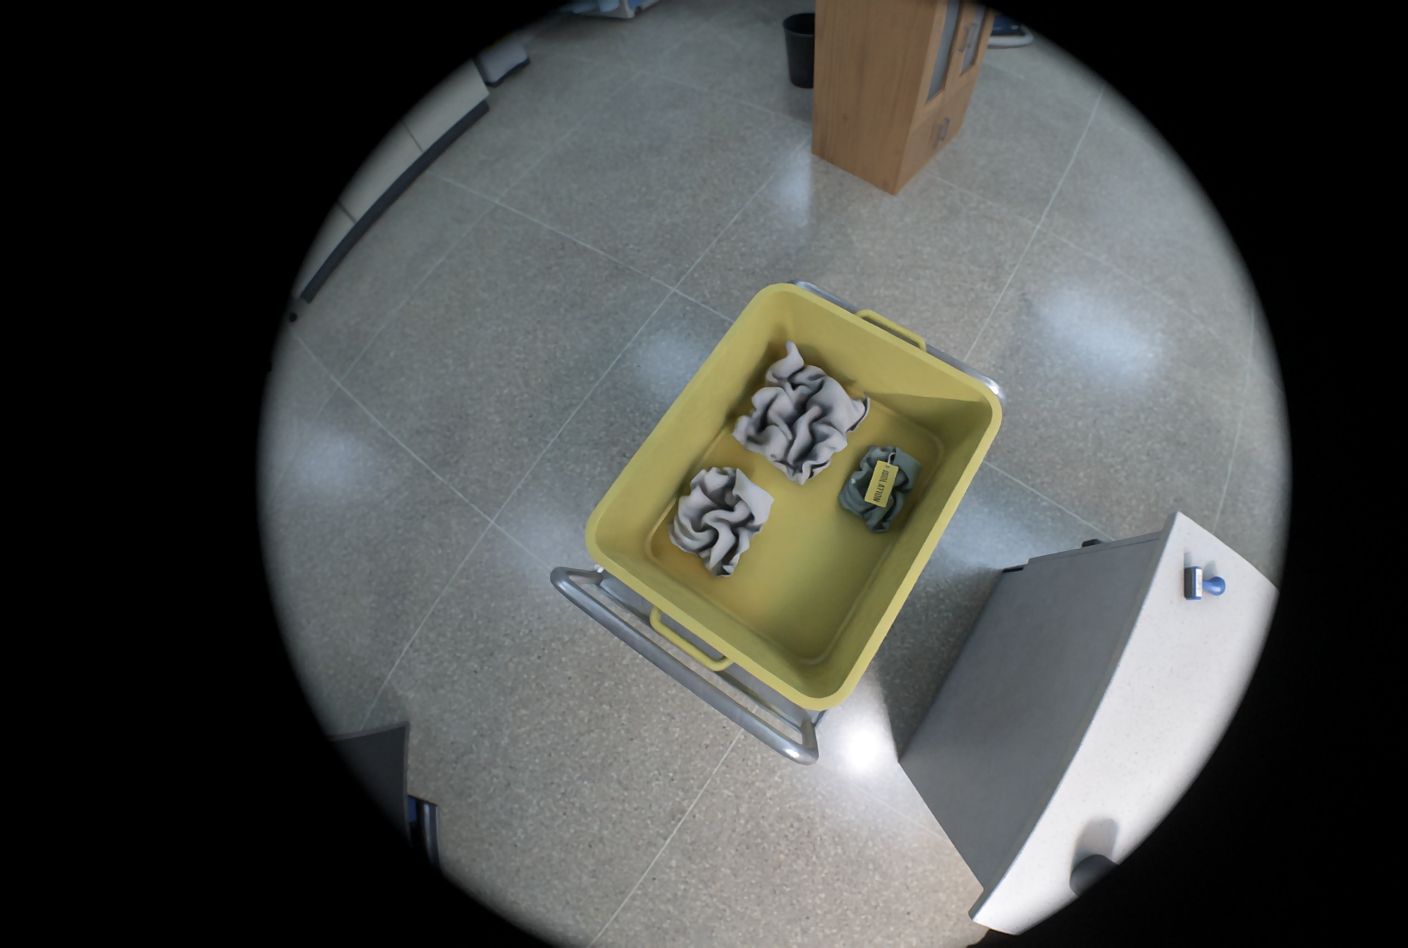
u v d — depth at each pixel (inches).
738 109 80.27
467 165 80.54
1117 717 25.42
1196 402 61.14
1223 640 26.09
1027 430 60.99
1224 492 57.36
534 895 47.39
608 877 48.19
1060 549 56.55
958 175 73.78
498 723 53.46
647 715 53.35
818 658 27.06
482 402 65.54
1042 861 23.35
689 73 84.40
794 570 28.53
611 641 55.83
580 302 69.43
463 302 70.82
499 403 65.34
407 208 78.53
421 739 52.95
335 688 54.76
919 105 57.43
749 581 28.46
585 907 47.07
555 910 46.85
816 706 20.52
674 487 29.32
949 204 71.98
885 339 25.38
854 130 66.56
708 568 27.76
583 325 68.24
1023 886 22.98
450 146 83.03
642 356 66.32
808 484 29.97
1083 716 27.53
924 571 56.62
